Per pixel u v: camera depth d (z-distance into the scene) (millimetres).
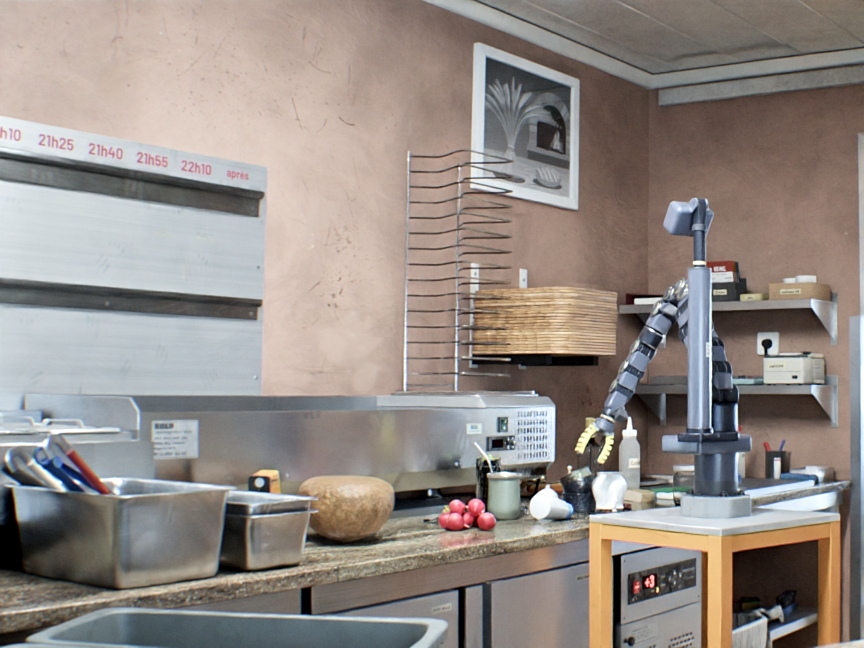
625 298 4707
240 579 2030
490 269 4001
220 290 3041
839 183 4508
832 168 4525
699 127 4799
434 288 3759
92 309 2711
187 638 1730
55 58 2641
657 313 3168
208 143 3023
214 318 3021
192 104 2981
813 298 4321
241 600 2054
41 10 2609
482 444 3285
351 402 3397
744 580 4574
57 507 1931
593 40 4394
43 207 2607
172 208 2919
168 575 1947
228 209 3059
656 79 4875
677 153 4837
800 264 4559
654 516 2871
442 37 3828
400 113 3651
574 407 4385
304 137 3311
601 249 4576
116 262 2773
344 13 3455
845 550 4396
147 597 1853
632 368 3166
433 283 3756
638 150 4830
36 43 2598
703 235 2846
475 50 3958
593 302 3812
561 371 4325
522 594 2738
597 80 4593
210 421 2505
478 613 2601
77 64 2692
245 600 2061
